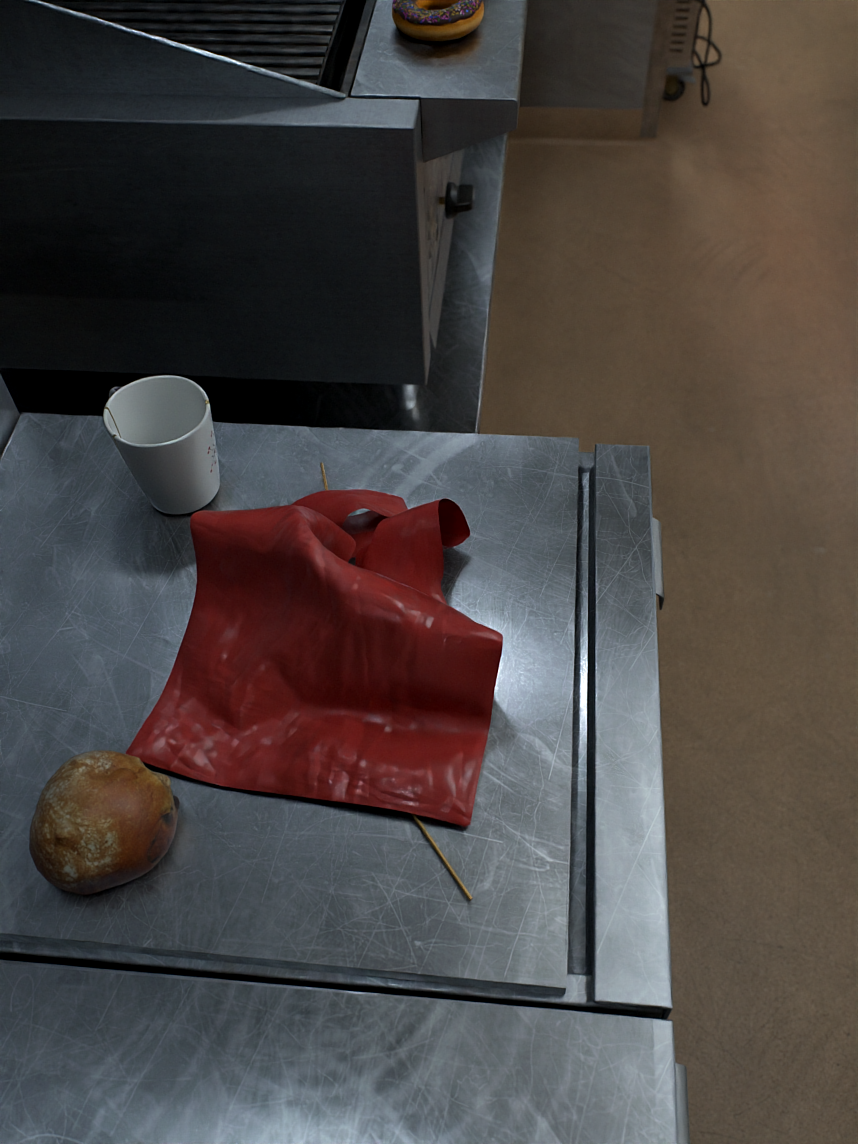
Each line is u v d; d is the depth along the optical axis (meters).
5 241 1.226
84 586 0.904
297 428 1.010
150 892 0.734
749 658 1.898
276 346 1.314
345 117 1.076
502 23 1.187
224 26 1.216
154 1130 0.634
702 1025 1.520
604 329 2.466
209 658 0.821
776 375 2.351
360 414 1.462
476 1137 0.622
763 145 2.921
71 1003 0.684
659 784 0.777
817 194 2.770
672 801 1.734
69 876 0.707
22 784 0.789
